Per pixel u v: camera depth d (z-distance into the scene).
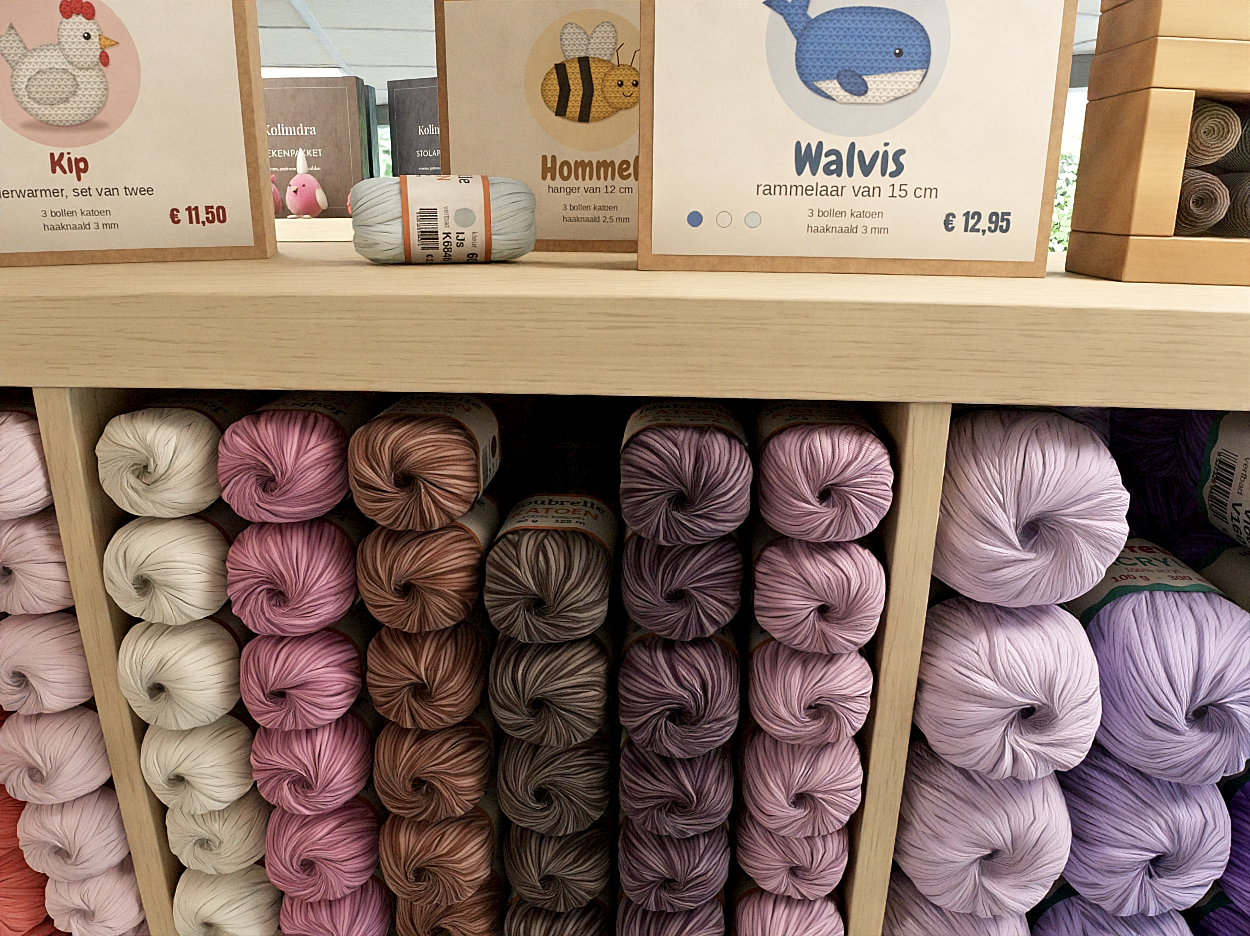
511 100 0.548
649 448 0.327
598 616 0.352
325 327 0.327
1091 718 0.347
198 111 0.473
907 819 0.392
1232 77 0.375
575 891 0.393
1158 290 0.370
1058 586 0.339
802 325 0.316
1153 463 0.516
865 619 0.335
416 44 2.302
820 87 0.396
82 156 0.462
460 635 0.373
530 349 0.325
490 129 0.554
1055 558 0.336
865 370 0.320
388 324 0.325
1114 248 0.412
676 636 0.353
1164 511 0.516
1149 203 0.394
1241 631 0.354
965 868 0.376
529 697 0.356
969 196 0.407
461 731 0.382
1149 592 0.383
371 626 0.400
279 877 0.393
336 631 0.380
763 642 0.370
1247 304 0.323
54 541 0.369
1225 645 0.350
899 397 0.322
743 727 0.396
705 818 0.369
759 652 0.368
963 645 0.353
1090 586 0.339
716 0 0.386
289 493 0.344
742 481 0.328
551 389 0.329
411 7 1.850
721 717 0.352
